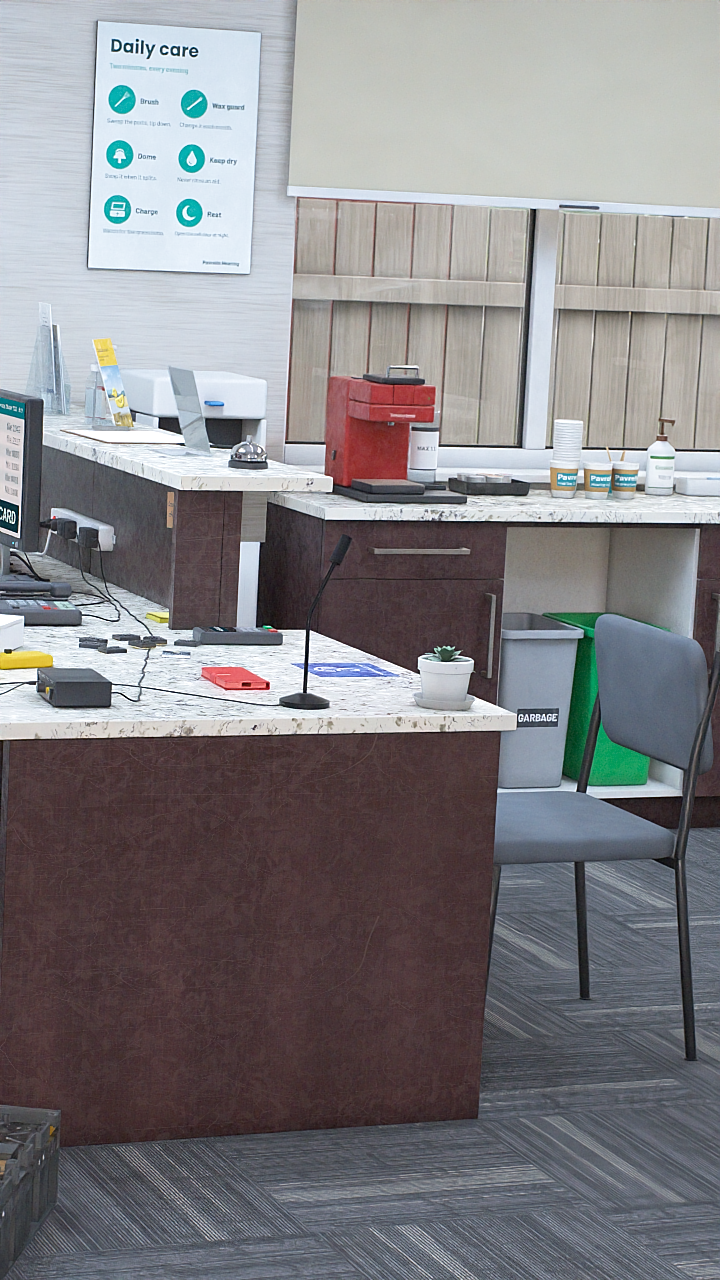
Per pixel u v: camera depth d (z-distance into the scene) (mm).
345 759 5530
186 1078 5506
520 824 6104
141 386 7945
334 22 8236
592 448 8911
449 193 8428
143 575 6944
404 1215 5174
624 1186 5387
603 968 6907
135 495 6992
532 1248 5044
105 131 8066
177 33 8100
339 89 8268
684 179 8685
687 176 8687
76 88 8033
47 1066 5405
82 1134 5448
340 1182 5328
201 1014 5499
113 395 7448
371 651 7997
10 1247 4838
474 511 8031
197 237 8201
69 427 7418
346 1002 5601
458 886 5650
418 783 5590
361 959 5599
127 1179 5284
